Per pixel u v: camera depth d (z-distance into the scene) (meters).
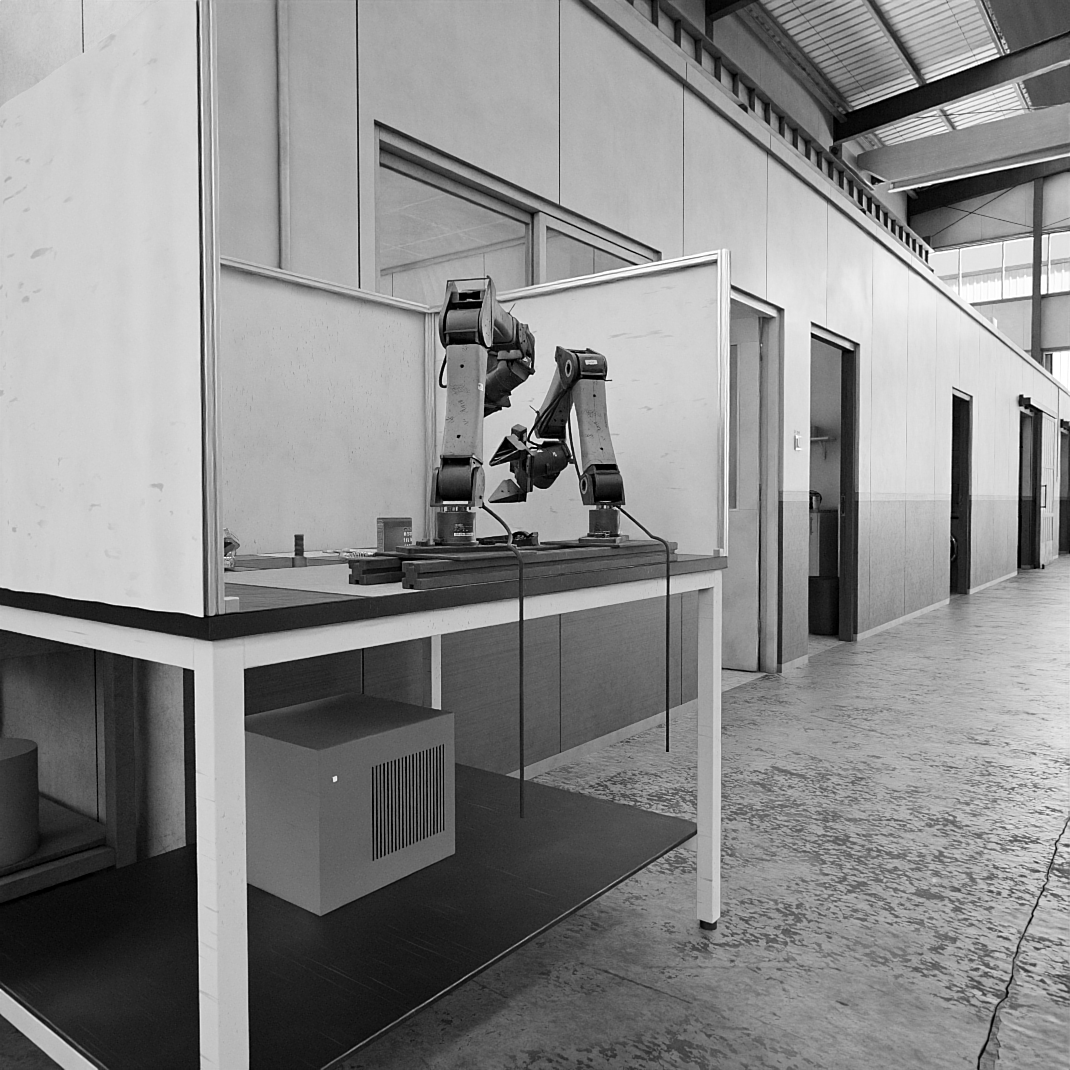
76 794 2.406
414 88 2.636
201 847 1.030
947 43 16.200
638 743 3.618
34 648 1.974
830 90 17.209
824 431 8.939
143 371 1.046
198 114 0.979
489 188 2.961
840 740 3.656
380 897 1.704
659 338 2.142
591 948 1.963
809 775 3.192
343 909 1.654
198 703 1.025
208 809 1.018
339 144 2.412
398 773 1.776
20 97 1.234
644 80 3.715
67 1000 1.355
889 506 6.800
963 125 19.631
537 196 3.155
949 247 22.706
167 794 2.123
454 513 1.409
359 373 2.410
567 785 3.087
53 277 1.190
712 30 13.743
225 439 2.086
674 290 2.113
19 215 1.246
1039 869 2.376
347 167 2.436
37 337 1.230
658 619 3.899
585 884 1.760
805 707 4.240
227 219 2.139
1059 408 14.993
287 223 2.262
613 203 3.538
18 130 1.241
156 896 1.711
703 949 1.957
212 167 0.981
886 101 17.793
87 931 1.572
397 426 2.525
